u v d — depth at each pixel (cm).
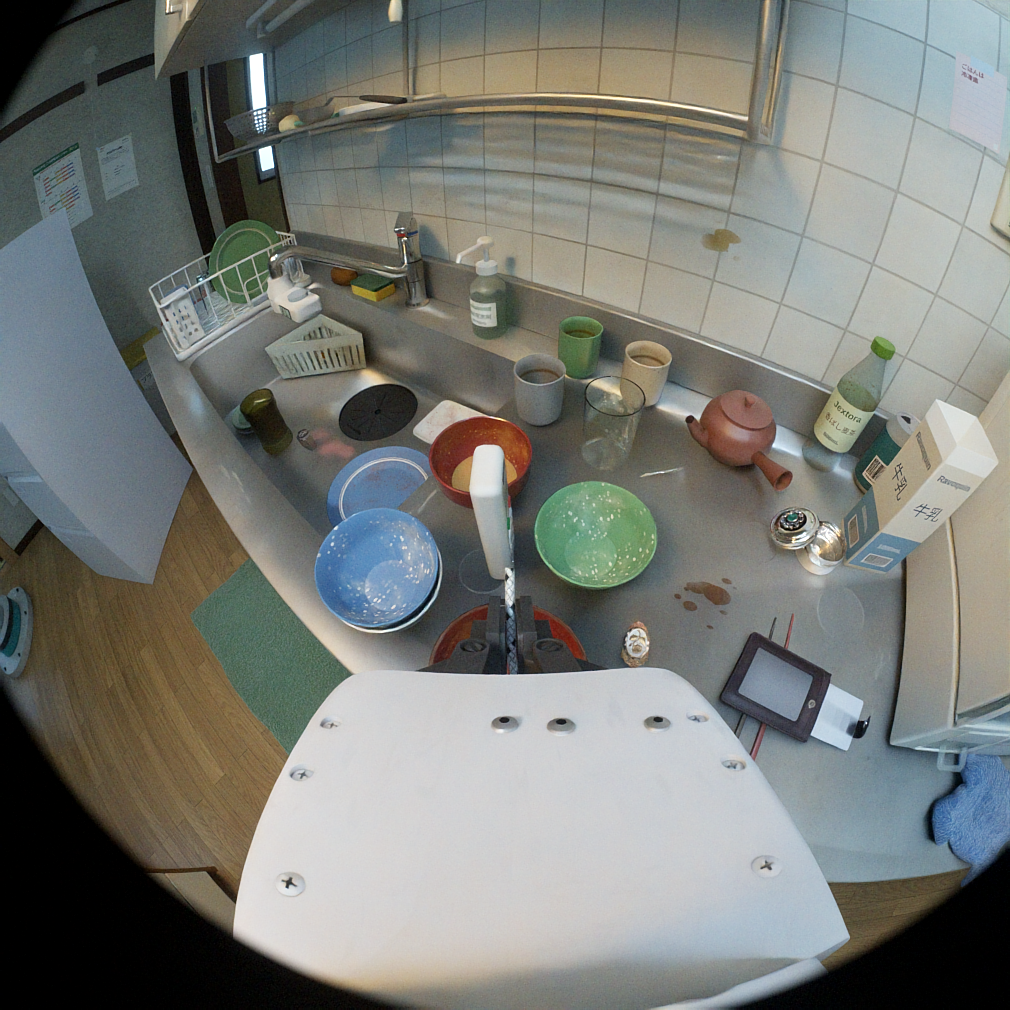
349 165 72.6
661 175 46.1
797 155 35.7
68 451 56.5
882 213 33.5
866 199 33.9
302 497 61.3
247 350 75.3
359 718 6.1
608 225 54.4
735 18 28.6
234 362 72.9
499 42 43.0
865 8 19.5
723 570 38.2
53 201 54.5
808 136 33.6
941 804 10.8
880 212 33.6
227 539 110.7
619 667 30.6
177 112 98.3
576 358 57.7
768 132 34.0
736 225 45.0
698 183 44.4
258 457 66.7
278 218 190.3
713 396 59.6
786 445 52.7
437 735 5.9
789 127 34.2
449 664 10.4
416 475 65.6
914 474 29.2
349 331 85.2
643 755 5.5
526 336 70.4
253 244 72.4
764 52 17.1
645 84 39.3
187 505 117.0
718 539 41.2
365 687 7.4
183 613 83.6
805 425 53.3
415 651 30.3
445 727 6.2
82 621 58.3
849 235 37.5
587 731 6.4
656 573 38.1
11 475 35.3
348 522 32.0
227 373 71.9
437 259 74.9
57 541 75.4
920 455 28.9
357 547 32.9
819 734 22.9
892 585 34.5
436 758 5.1
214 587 95.1
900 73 22.3
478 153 57.0
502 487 27.5
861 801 16.2
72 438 59.1
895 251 34.9
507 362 65.9
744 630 32.9
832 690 26.1
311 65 59.1
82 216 75.2
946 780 13.5
